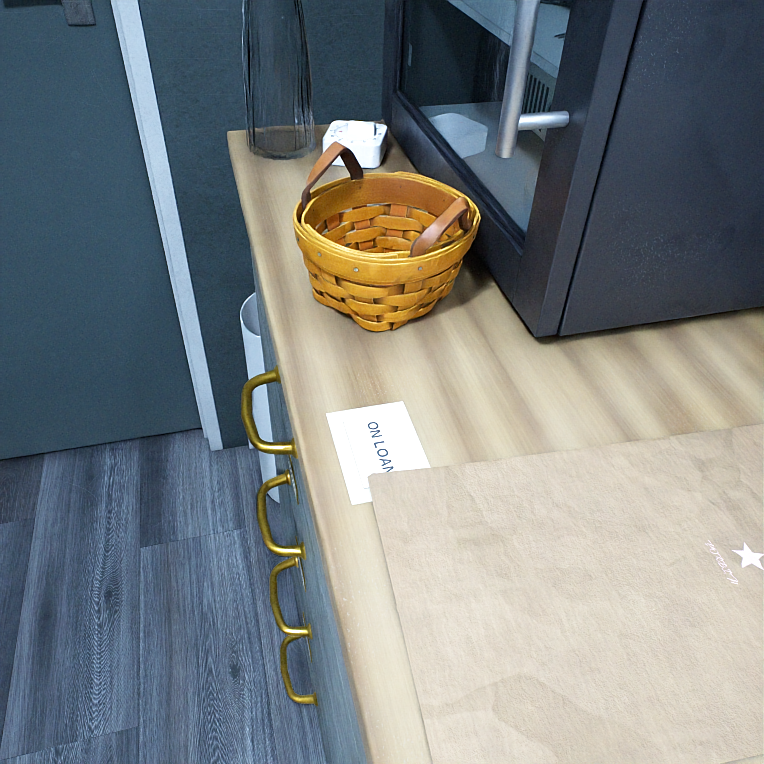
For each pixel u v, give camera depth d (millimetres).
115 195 1240
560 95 417
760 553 379
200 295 1335
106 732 1142
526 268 500
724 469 426
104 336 1431
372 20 1083
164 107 1089
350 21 1075
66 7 1028
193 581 1361
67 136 1153
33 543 1419
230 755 1120
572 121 409
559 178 434
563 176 428
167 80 1064
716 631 343
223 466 1593
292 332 523
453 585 358
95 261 1315
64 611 1305
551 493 407
